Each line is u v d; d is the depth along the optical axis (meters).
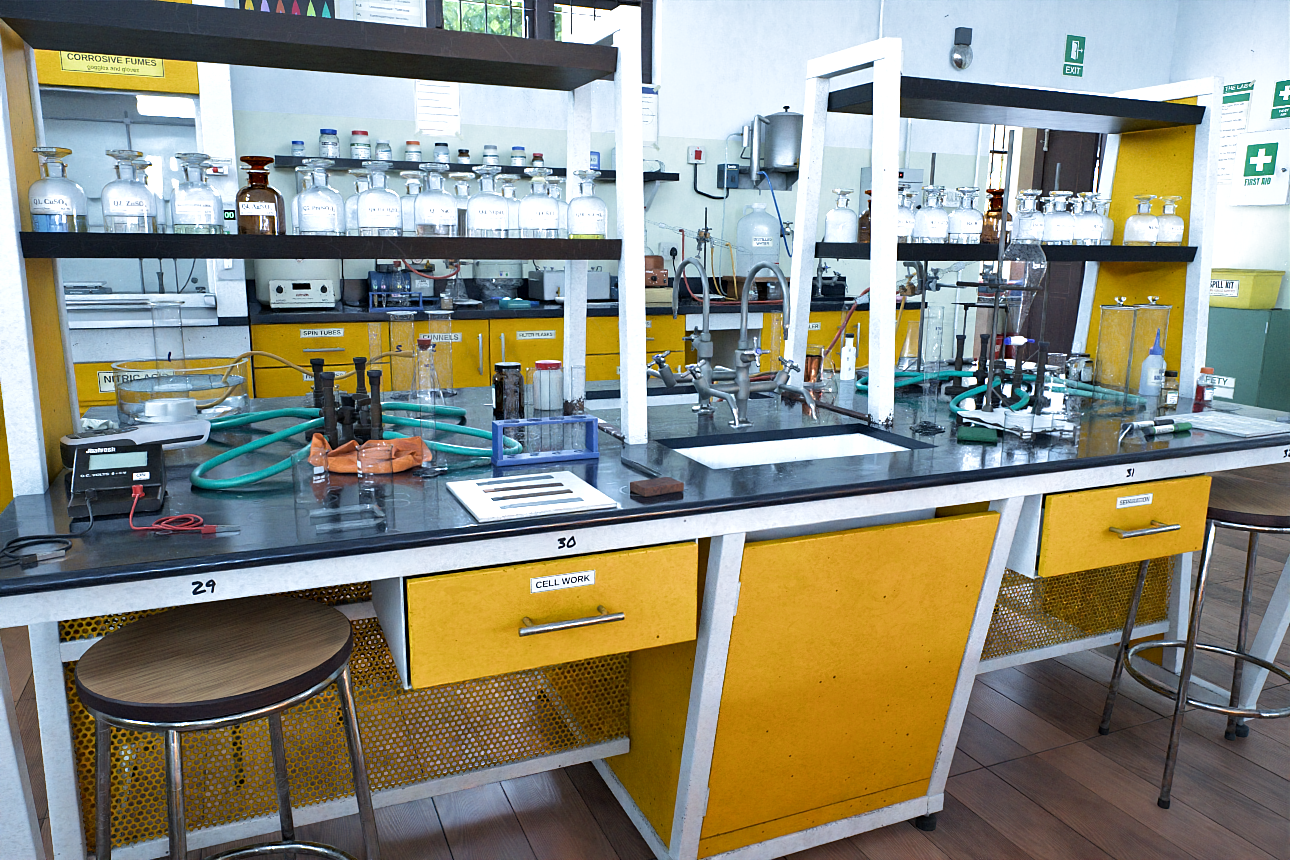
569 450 1.621
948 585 1.648
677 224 4.793
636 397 1.713
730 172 4.775
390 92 4.120
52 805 1.406
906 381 2.336
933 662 1.716
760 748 1.621
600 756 1.800
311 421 1.601
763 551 1.446
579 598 1.301
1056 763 2.152
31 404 1.334
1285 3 5.294
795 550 1.472
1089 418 2.036
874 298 1.927
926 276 2.397
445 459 1.587
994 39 5.369
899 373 2.444
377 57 1.545
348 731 1.235
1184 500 1.785
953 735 1.823
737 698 1.550
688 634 1.386
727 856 1.690
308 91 3.987
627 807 1.860
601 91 4.500
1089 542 1.700
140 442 1.511
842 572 1.532
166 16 1.359
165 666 1.141
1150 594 2.385
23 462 1.338
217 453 1.611
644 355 1.709
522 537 1.262
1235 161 5.489
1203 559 1.911
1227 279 5.397
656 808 1.739
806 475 1.507
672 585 1.358
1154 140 2.378
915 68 5.191
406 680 1.240
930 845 1.852
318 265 3.704
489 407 2.084
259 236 1.437
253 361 3.462
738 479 1.476
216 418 1.844
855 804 1.793
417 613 1.210
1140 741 2.252
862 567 1.546
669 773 1.670
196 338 3.308
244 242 1.432
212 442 1.697
